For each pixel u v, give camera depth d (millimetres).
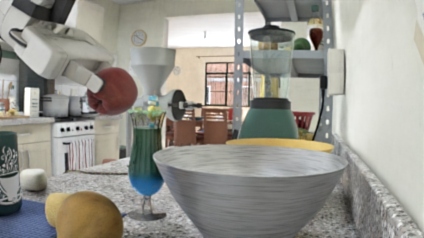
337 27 1048
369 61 447
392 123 305
